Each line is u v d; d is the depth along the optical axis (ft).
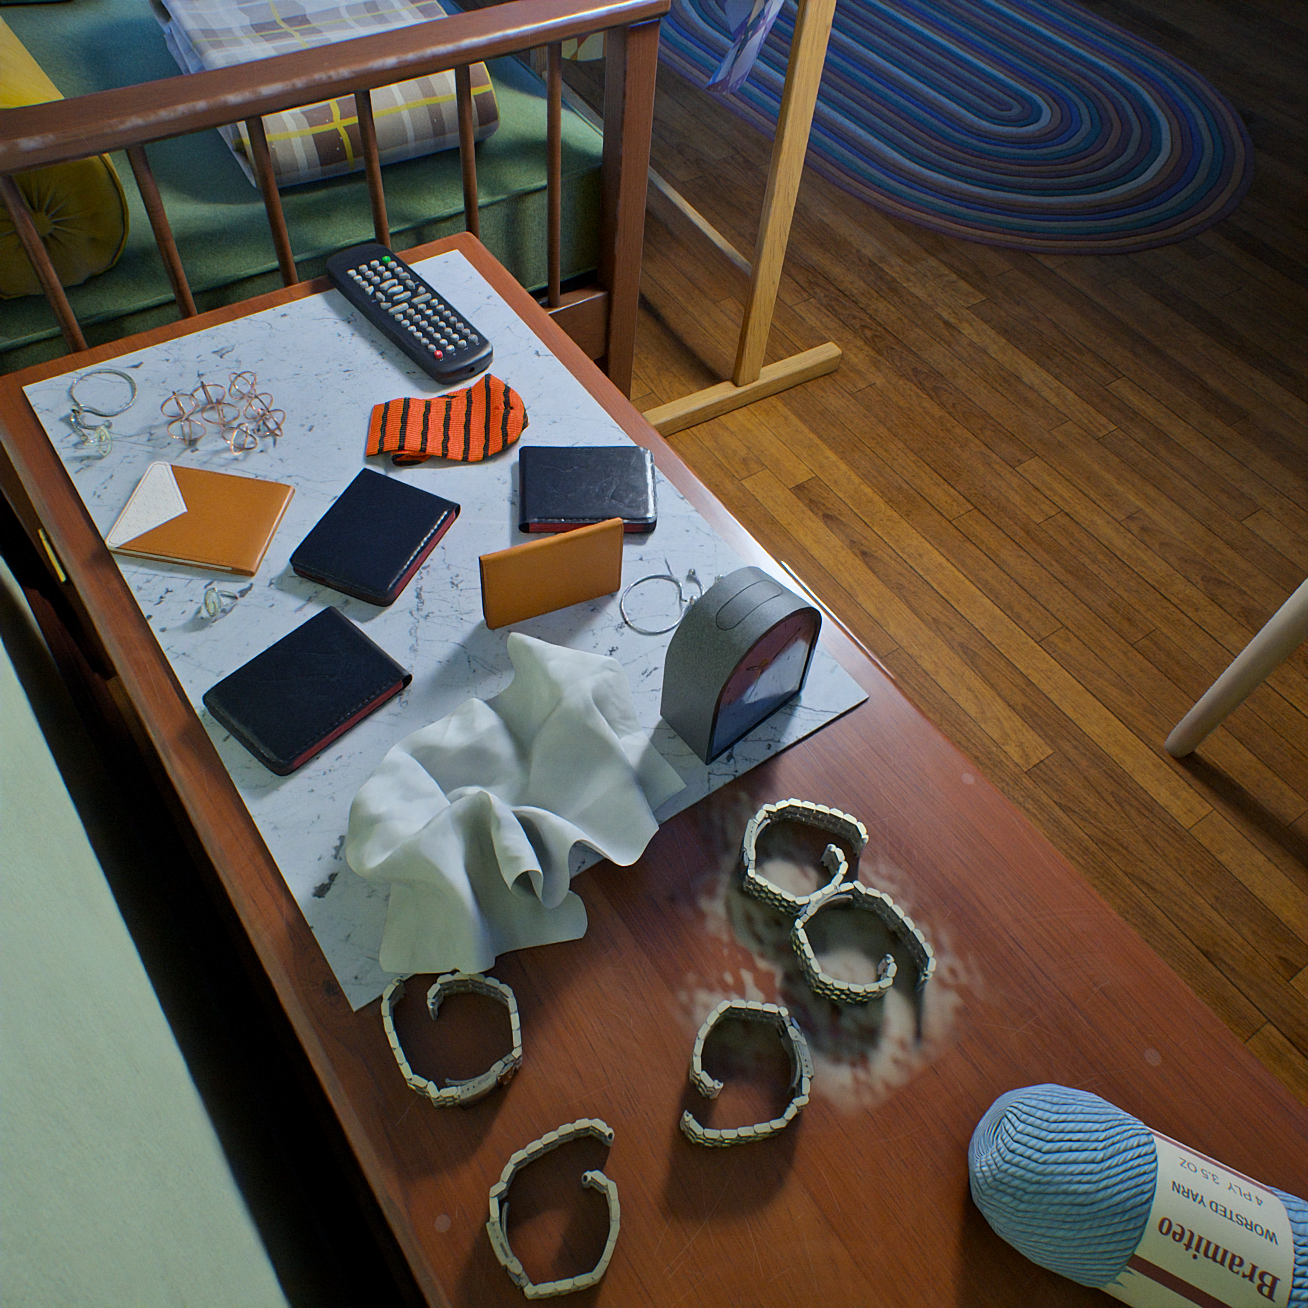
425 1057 1.919
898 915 2.067
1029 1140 1.676
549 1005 1.987
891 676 2.580
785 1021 1.929
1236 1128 1.957
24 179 3.070
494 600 2.395
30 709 2.418
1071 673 4.743
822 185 6.896
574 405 2.937
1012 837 2.267
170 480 2.625
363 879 2.093
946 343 6.046
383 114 3.722
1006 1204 1.676
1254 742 4.600
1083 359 6.050
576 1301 1.720
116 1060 1.463
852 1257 1.786
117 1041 1.530
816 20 4.099
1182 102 7.832
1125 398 5.877
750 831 2.150
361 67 3.181
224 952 3.502
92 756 3.242
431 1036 1.940
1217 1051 2.036
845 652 2.521
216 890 3.872
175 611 2.432
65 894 1.706
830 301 6.195
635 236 4.324
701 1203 1.816
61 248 3.255
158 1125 1.516
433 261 3.259
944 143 7.277
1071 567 5.115
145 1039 1.748
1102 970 2.111
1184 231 6.881
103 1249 1.019
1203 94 7.918
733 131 7.197
